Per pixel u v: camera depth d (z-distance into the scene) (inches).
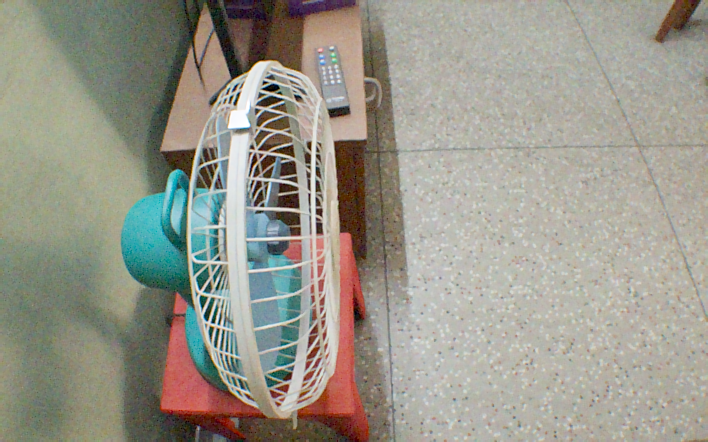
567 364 41.05
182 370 26.12
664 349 40.73
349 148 30.06
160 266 16.37
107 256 25.26
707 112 56.16
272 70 17.14
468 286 46.04
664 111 56.63
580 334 42.42
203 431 37.68
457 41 65.75
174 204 16.70
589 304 43.91
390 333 44.14
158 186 32.70
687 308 42.60
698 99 57.50
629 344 41.38
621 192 50.46
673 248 46.22
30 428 17.54
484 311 44.54
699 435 36.37
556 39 65.15
